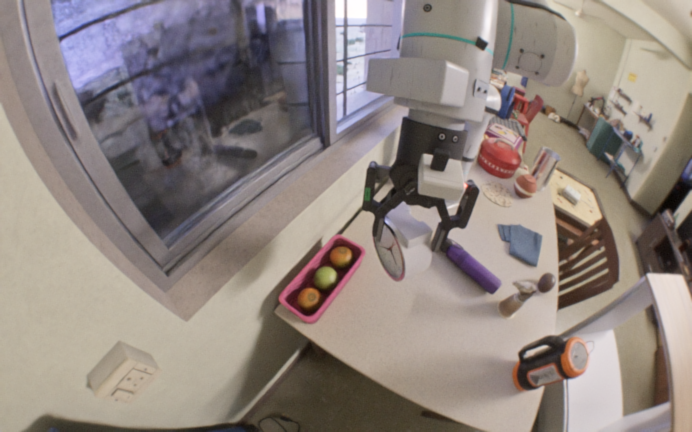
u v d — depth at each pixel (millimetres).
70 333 146
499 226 729
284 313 551
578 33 2433
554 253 633
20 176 80
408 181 260
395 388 418
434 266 638
